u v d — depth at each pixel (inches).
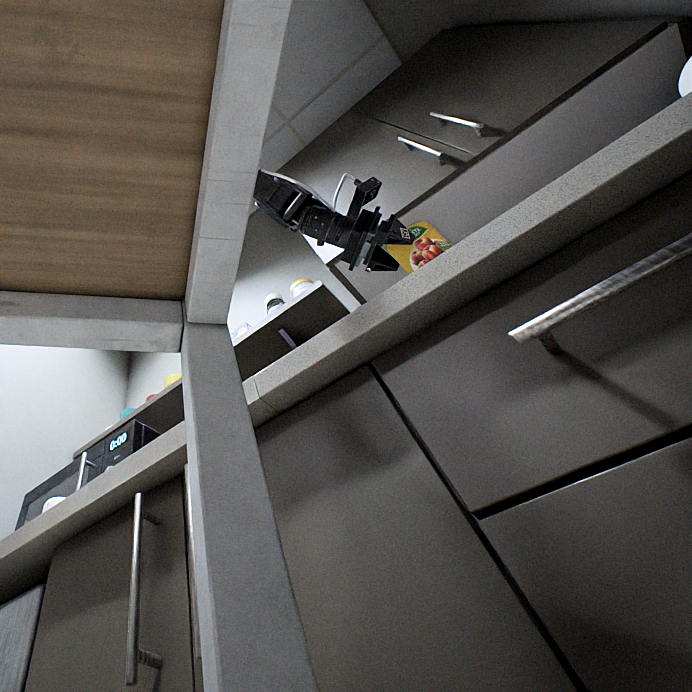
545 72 33.09
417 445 13.54
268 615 5.94
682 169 12.97
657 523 9.02
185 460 20.34
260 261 68.67
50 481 41.07
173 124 10.36
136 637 14.94
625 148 13.38
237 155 9.42
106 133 10.44
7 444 48.99
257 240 74.05
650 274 10.80
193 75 9.78
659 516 9.06
